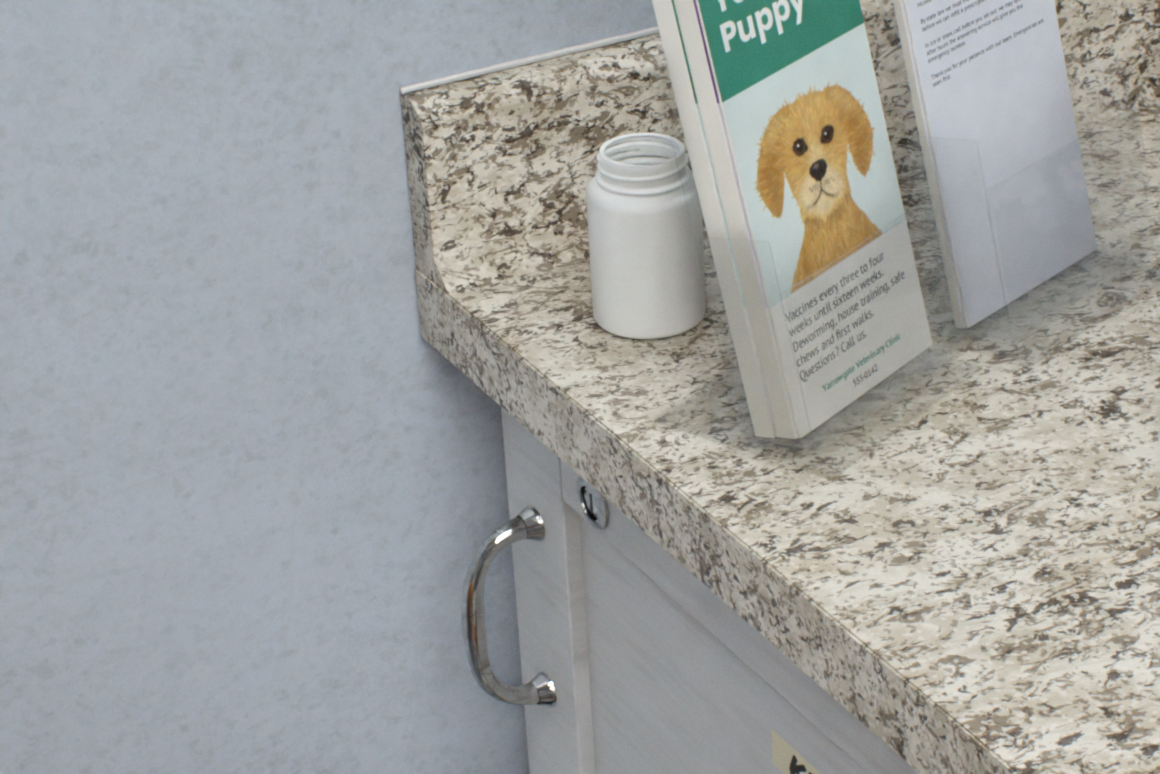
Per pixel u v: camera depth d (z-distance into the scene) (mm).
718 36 1105
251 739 1417
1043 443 1172
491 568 1439
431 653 1446
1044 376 1220
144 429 1309
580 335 1270
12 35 1193
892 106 1395
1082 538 1109
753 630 1192
